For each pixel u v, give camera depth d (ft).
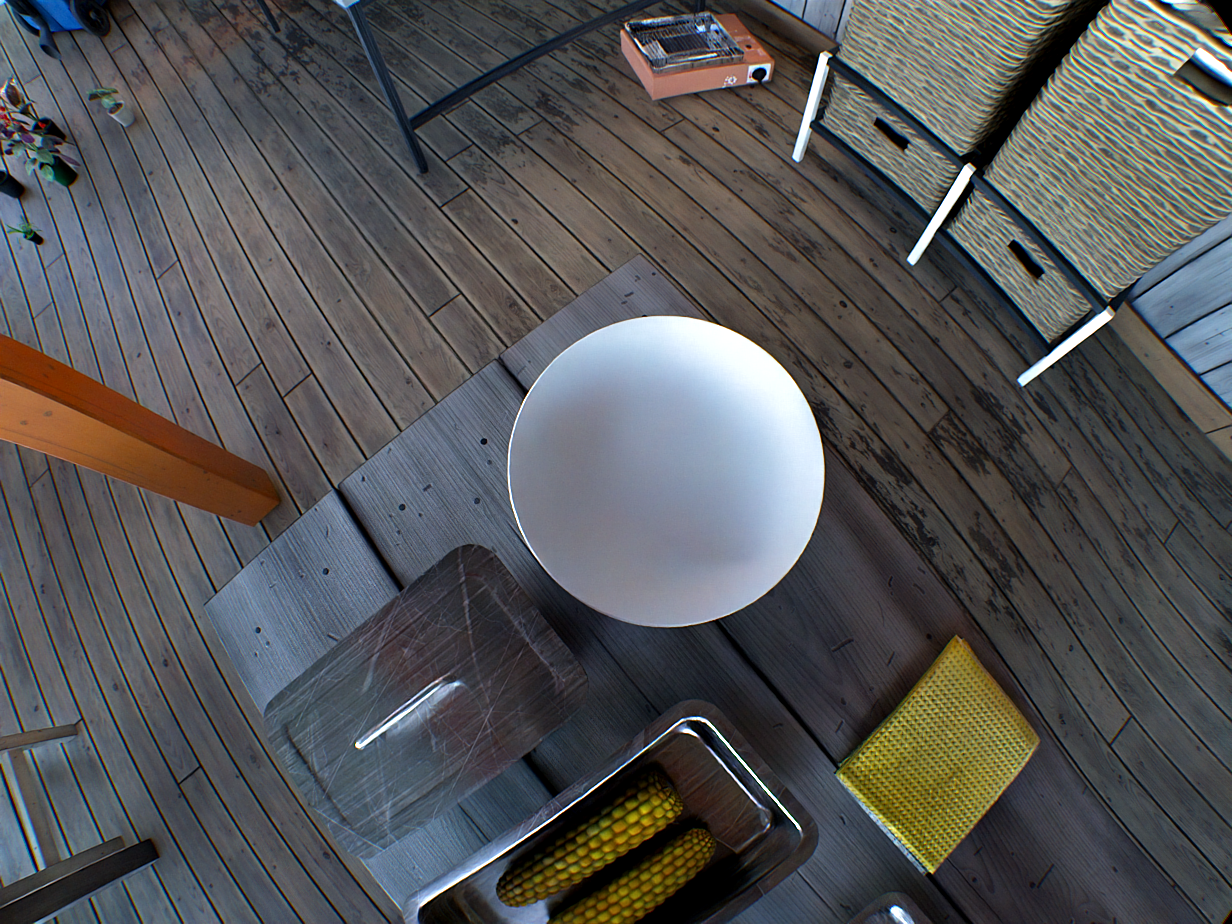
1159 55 2.304
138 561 4.817
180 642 4.598
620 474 1.675
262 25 6.948
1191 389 4.431
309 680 1.474
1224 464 4.470
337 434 5.014
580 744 1.616
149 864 3.994
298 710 1.457
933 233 4.631
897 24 3.397
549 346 1.926
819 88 4.507
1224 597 4.137
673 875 1.376
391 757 1.419
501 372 1.915
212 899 3.965
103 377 5.401
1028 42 2.751
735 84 5.821
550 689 1.450
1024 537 4.456
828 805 1.523
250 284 5.522
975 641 1.610
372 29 6.615
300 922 3.911
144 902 3.964
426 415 1.892
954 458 4.675
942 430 4.743
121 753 4.328
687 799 1.552
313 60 6.528
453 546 1.780
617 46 6.147
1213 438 4.489
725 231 5.337
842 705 1.596
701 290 5.181
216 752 4.328
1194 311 4.073
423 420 1.888
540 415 1.700
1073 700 4.043
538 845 1.535
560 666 1.460
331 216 5.671
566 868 1.387
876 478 4.674
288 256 5.577
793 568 1.708
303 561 1.786
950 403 4.801
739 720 1.609
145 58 7.012
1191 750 3.823
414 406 5.036
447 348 5.163
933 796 1.437
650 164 5.607
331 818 1.372
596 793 1.570
